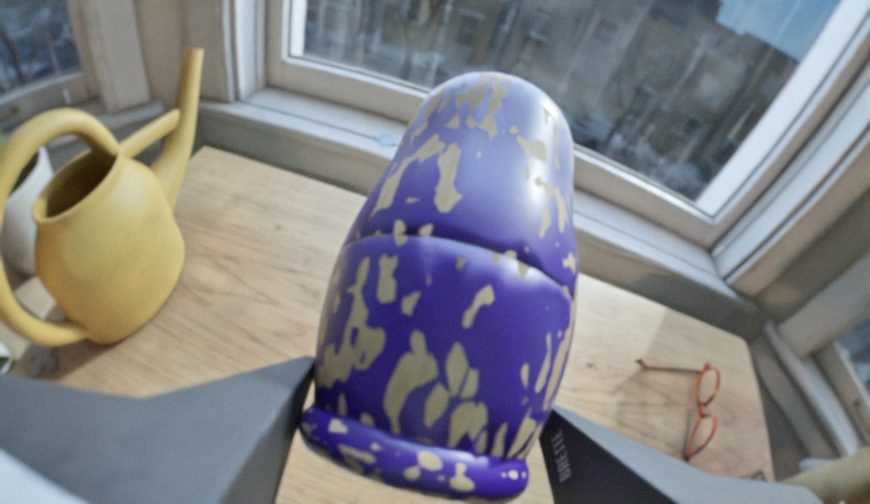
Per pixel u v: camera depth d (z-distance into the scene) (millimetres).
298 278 352
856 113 373
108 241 207
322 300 344
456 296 59
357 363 60
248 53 623
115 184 210
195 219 361
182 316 291
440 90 93
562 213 77
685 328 451
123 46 485
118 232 214
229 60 593
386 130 717
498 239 64
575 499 60
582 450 64
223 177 411
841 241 506
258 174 428
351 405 59
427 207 67
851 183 424
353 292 66
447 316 58
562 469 68
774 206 590
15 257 279
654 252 699
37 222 161
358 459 53
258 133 712
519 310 61
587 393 350
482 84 86
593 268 785
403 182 74
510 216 66
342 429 57
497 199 68
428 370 56
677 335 438
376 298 62
